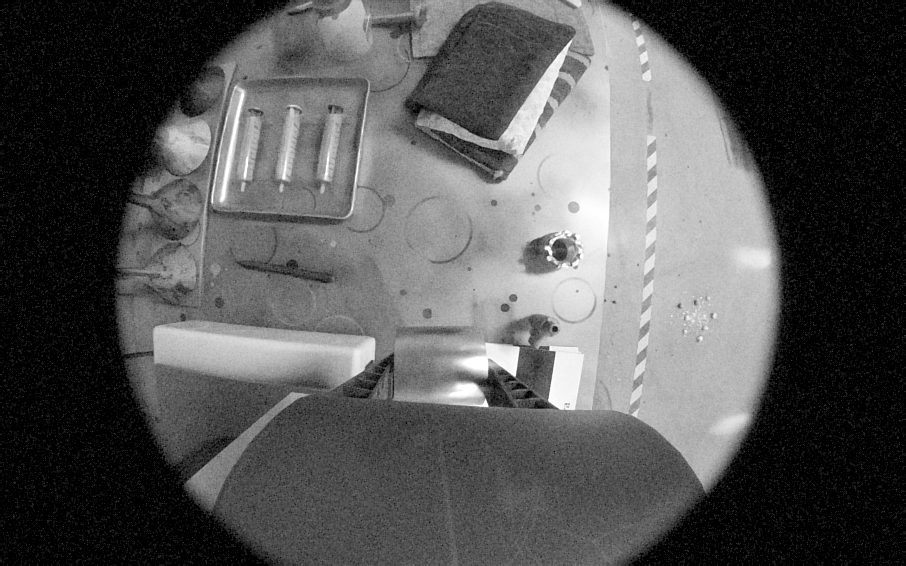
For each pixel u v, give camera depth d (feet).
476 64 1.025
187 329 0.961
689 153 4.017
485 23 1.019
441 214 1.197
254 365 0.937
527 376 1.205
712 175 4.025
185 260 1.142
